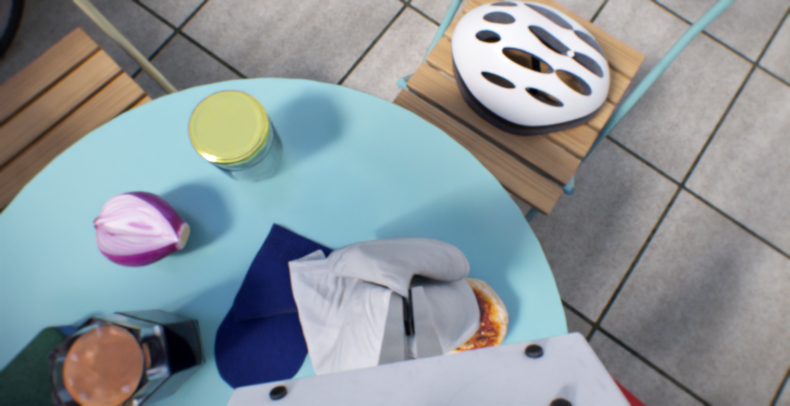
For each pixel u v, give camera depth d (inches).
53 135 29.87
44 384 15.95
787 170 50.49
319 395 6.24
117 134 19.28
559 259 47.43
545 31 27.19
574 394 5.43
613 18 53.63
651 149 50.38
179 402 17.15
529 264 18.81
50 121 30.06
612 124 35.87
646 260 47.76
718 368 45.75
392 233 18.83
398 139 19.71
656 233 48.41
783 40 53.91
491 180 19.50
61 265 18.05
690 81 52.31
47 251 18.15
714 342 46.27
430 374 6.24
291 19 51.96
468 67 28.80
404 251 12.47
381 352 8.12
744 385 45.50
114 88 30.71
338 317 17.51
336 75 50.73
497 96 28.50
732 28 53.99
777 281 47.84
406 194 19.21
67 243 18.24
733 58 53.16
